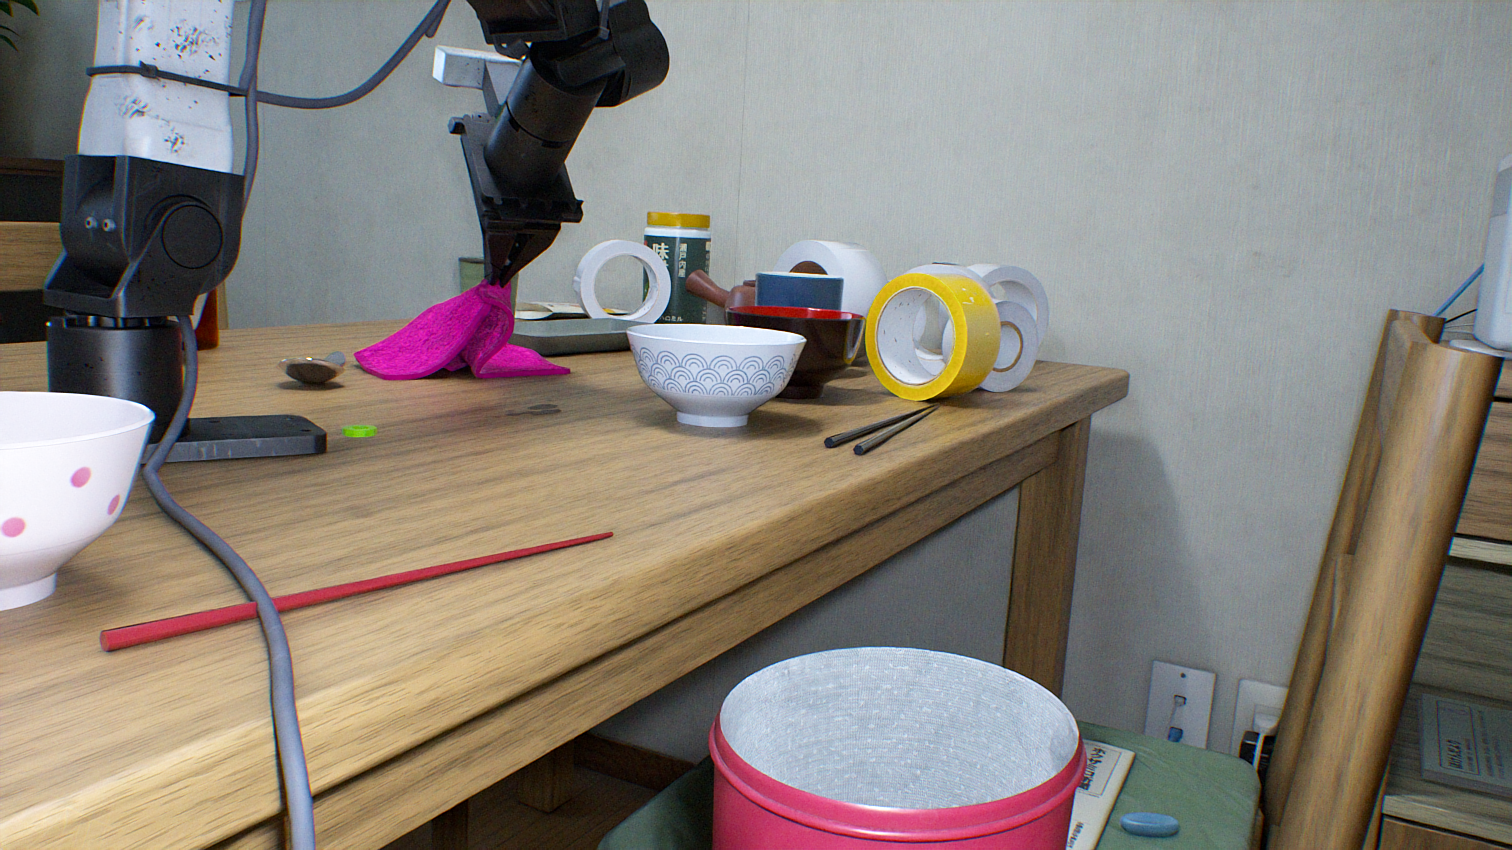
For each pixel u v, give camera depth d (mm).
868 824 274
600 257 1384
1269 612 1326
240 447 623
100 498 385
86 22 2183
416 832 1606
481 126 894
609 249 1385
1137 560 1389
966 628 1501
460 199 1807
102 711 316
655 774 1756
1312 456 1285
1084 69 1349
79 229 601
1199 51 1289
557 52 814
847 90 1488
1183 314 1331
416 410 802
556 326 1269
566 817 1670
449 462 647
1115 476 1389
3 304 2302
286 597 399
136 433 392
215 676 343
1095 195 1360
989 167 1415
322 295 1973
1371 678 547
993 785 368
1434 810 962
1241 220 1290
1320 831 567
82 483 375
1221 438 1327
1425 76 1191
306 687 340
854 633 1578
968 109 1418
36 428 439
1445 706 1164
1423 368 530
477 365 956
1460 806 966
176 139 591
